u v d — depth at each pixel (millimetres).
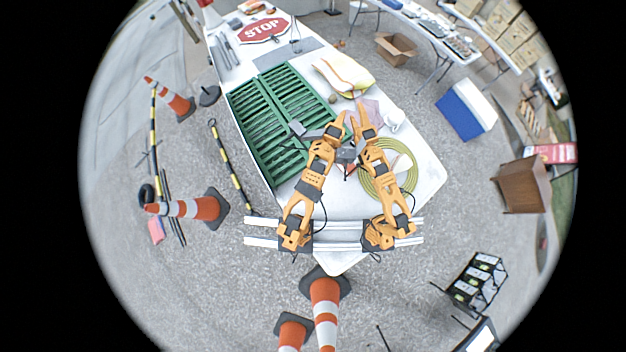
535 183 828
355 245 521
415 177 620
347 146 654
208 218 1086
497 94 1918
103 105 1579
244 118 628
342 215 578
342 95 681
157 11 3236
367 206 591
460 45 954
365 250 511
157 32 2334
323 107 650
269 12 946
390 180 327
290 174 568
